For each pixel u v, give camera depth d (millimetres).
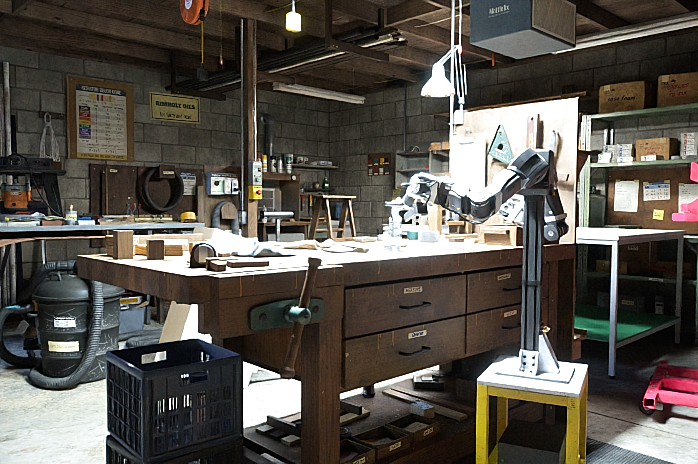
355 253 2085
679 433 2738
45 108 5610
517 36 3706
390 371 1988
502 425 2255
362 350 1891
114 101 6046
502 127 2995
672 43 4924
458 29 5365
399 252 2138
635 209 5161
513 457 1971
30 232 4022
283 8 4818
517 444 1971
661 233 4065
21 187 4035
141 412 1727
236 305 1411
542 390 1864
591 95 5234
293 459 2051
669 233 4182
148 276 1556
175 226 4271
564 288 2820
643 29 3976
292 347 1451
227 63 6551
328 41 4299
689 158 4486
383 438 2183
